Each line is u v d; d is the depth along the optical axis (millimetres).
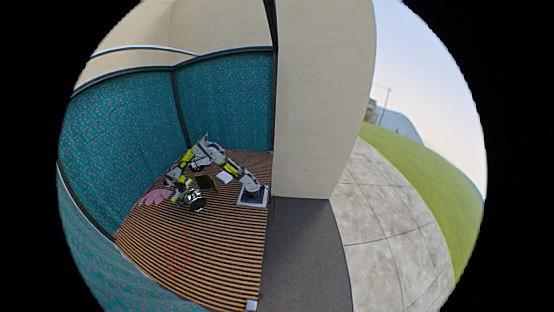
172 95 839
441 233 763
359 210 1638
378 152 3685
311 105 1025
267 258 1140
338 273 959
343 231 1374
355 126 1086
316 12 422
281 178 1638
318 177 1574
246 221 616
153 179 788
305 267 1055
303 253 1186
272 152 1182
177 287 292
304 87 927
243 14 482
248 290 349
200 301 275
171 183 526
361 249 1136
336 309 641
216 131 1161
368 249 1116
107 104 226
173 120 956
